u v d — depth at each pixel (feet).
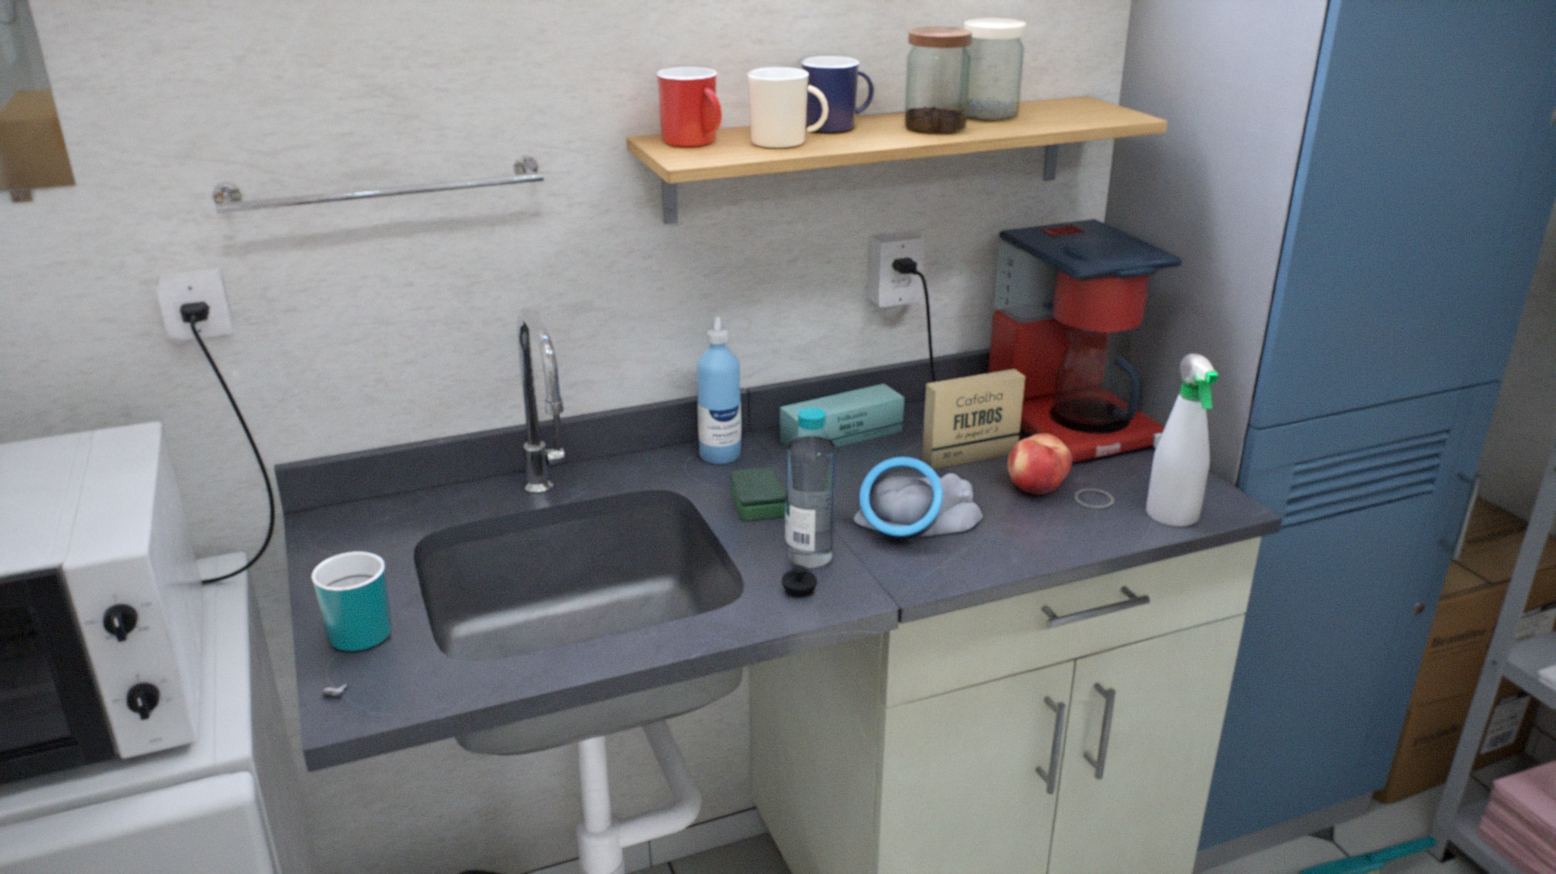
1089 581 5.481
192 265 5.135
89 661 4.141
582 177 5.598
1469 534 7.987
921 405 6.720
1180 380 6.416
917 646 5.252
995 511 5.690
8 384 5.062
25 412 5.132
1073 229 6.273
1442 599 7.351
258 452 5.083
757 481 5.729
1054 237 6.179
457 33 5.141
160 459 4.684
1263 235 5.688
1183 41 5.967
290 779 5.799
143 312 5.140
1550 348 7.813
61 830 4.091
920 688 5.365
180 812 4.176
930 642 5.271
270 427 5.544
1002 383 5.979
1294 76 5.356
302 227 5.235
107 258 5.003
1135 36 6.291
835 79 5.493
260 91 4.956
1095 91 6.426
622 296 5.915
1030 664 5.565
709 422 6.001
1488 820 7.300
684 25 5.481
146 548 4.048
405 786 6.639
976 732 5.621
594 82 5.438
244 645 4.987
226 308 5.131
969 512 5.553
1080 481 5.948
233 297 5.249
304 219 5.224
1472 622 7.492
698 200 5.855
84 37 4.654
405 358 5.643
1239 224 5.821
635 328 6.012
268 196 5.133
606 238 5.762
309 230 5.251
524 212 5.565
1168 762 6.259
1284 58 5.391
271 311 5.333
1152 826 6.440
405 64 5.116
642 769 7.216
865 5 5.758
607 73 5.443
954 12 5.941
